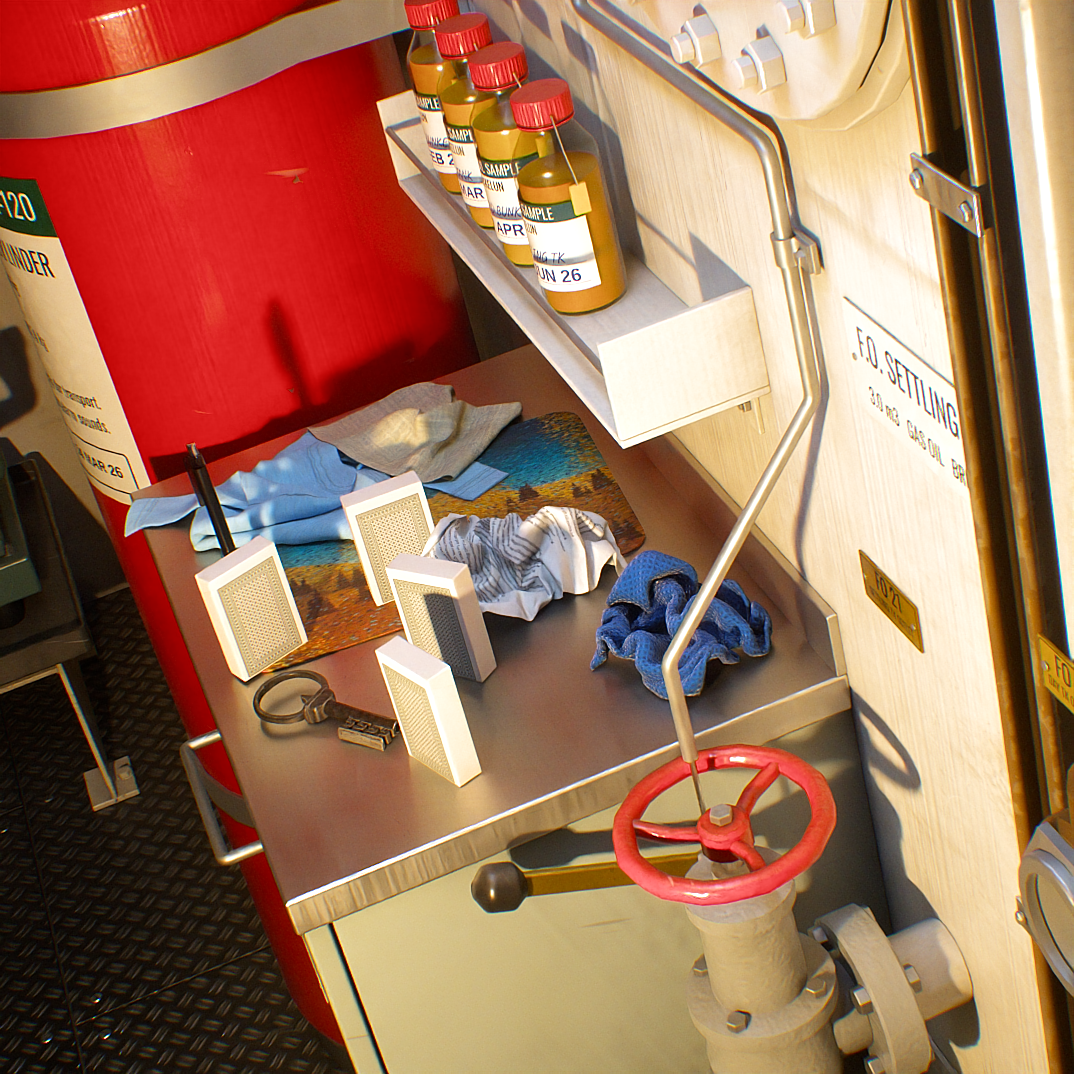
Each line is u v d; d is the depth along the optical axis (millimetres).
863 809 1528
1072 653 817
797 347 1257
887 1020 1402
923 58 833
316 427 1909
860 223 1137
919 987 1415
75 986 2731
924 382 1127
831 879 1549
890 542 1279
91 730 2998
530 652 1565
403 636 1619
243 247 1869
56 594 3011
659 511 1682
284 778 1507
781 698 1455
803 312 1245
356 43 1829
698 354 1363
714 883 1295
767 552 1514
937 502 1179
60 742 3190
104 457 2033
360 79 1895
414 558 1533
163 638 2169
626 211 1571
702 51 1152
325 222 1896
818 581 1449
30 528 3186
